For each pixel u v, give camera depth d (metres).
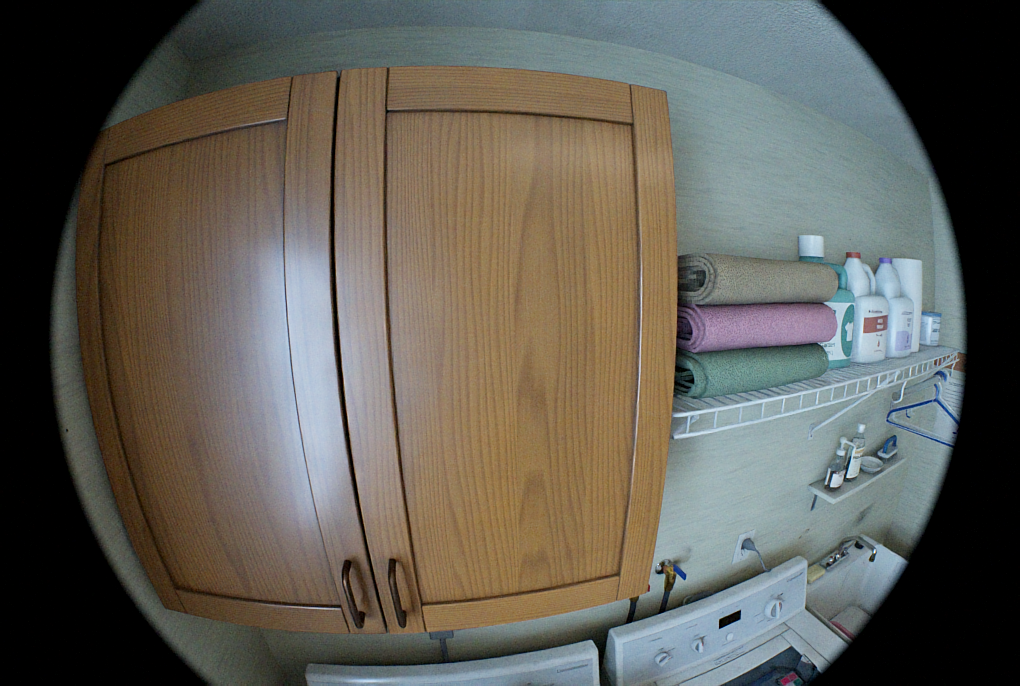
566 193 0.459
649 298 0.488
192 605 0.422
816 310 0.618
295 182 0.391
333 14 0.583
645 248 0.478
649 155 0.463
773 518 1.050
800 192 0.906
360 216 0.411
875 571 1.071
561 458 0.504
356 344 0.429
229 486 0.426
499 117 0.431
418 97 0.403
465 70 0.408
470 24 0.688
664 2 0.569
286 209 0.394
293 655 0.811
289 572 0.456
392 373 0.449
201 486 0.418
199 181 0.372
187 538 0.420
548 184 0.453
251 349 0.413
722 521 0.997
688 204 0.841
